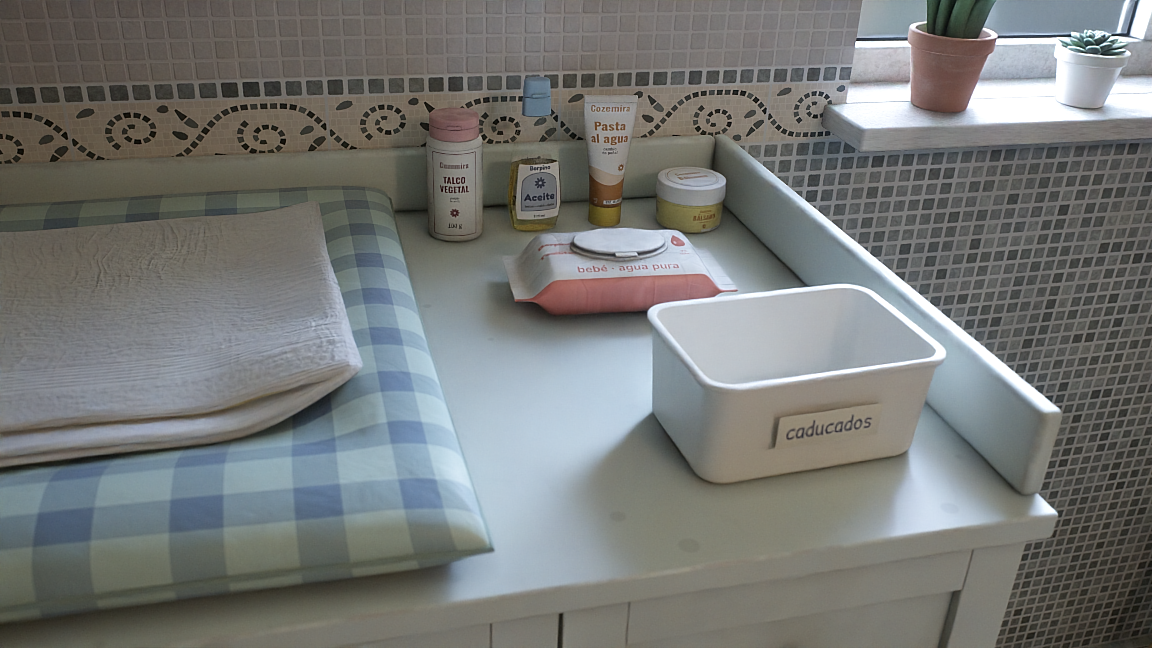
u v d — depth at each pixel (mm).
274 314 839
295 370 742
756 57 1214
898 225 1373
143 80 1056
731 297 820
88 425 709
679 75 1200
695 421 735
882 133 1187
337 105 1117
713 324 821
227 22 1052
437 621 635
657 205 1162
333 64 1097
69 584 584
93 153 1076
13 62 1019
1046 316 1511
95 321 822
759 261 1095
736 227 1174
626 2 1146
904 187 1348
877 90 1327
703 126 1237
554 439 790
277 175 1114
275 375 741
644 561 673
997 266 1446
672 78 1200
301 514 623
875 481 760
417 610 627
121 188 1079
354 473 652
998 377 763
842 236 979
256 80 1084
